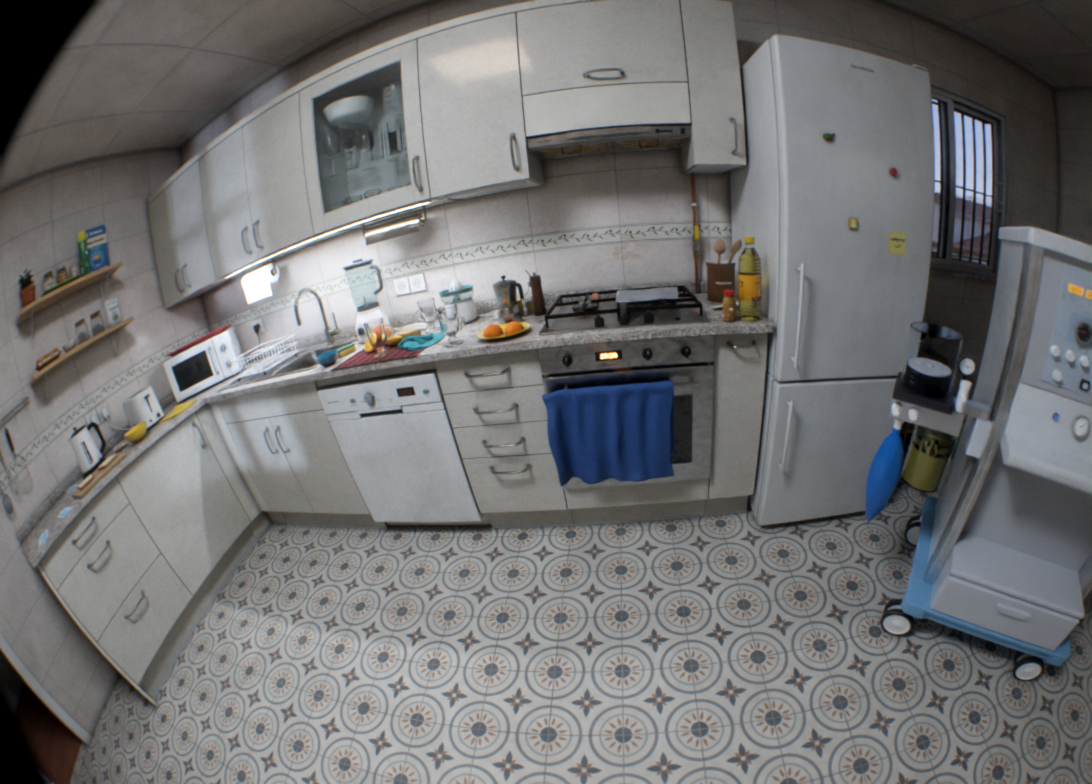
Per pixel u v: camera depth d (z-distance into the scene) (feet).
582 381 4.556
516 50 3.372
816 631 3.965
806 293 3.867
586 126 3.920
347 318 5.958
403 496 5.418
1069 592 2.172
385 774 2.644
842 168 3.204
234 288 5.417
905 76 2.582
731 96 3.709
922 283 3.743
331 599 4.652
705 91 3.691
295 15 2.314
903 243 3.536
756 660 3.784
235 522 5.012
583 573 5.133
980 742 2.208
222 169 3.464
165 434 3.620
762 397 4.760
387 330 4.886
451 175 4.114
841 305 3.918
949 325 6.113
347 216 4.221
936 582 3.305
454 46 3.257
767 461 4.935
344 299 5.790
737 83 3.619
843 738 2.808
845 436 4.726
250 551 5.392
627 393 4.416
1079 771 1.200
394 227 4.785
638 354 4.410
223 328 4.971
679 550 5.367
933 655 3.292
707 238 5.570
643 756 2.996
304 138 3.561
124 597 2.309
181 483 3.889
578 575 5.107
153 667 2.489
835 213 3.441
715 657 3.890
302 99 3.250
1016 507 2.760
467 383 4.612
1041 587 2.371
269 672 3.402
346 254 5.419
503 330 4.739
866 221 3.457
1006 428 2.434
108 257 2.543
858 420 4.615
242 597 4.427
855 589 4.366
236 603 4.295
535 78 3.581
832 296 3.873
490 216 5.334
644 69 3.563
